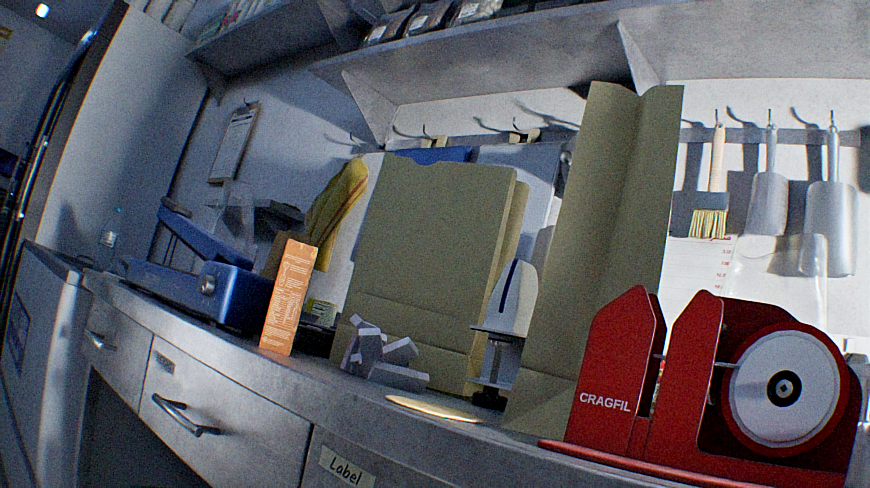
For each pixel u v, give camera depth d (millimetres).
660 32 957
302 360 622
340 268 1477
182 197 2259
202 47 2102
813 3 740
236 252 759
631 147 514
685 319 372
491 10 1176
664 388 365
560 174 1186
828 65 874
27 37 4765
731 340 373
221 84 2337
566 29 1030
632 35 992
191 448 612
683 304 956
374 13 1597
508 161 1250
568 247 489
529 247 1143
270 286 736
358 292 810
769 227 867
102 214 2055
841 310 796
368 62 1338
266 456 525
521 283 676
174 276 780
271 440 528
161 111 2250
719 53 962
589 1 1297
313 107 1821
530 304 696
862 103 862
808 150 904
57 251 1818
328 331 899
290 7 1706
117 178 2104
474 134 1359
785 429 314
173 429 651
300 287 636
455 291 778
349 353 657
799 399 315
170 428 656
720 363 353
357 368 632
